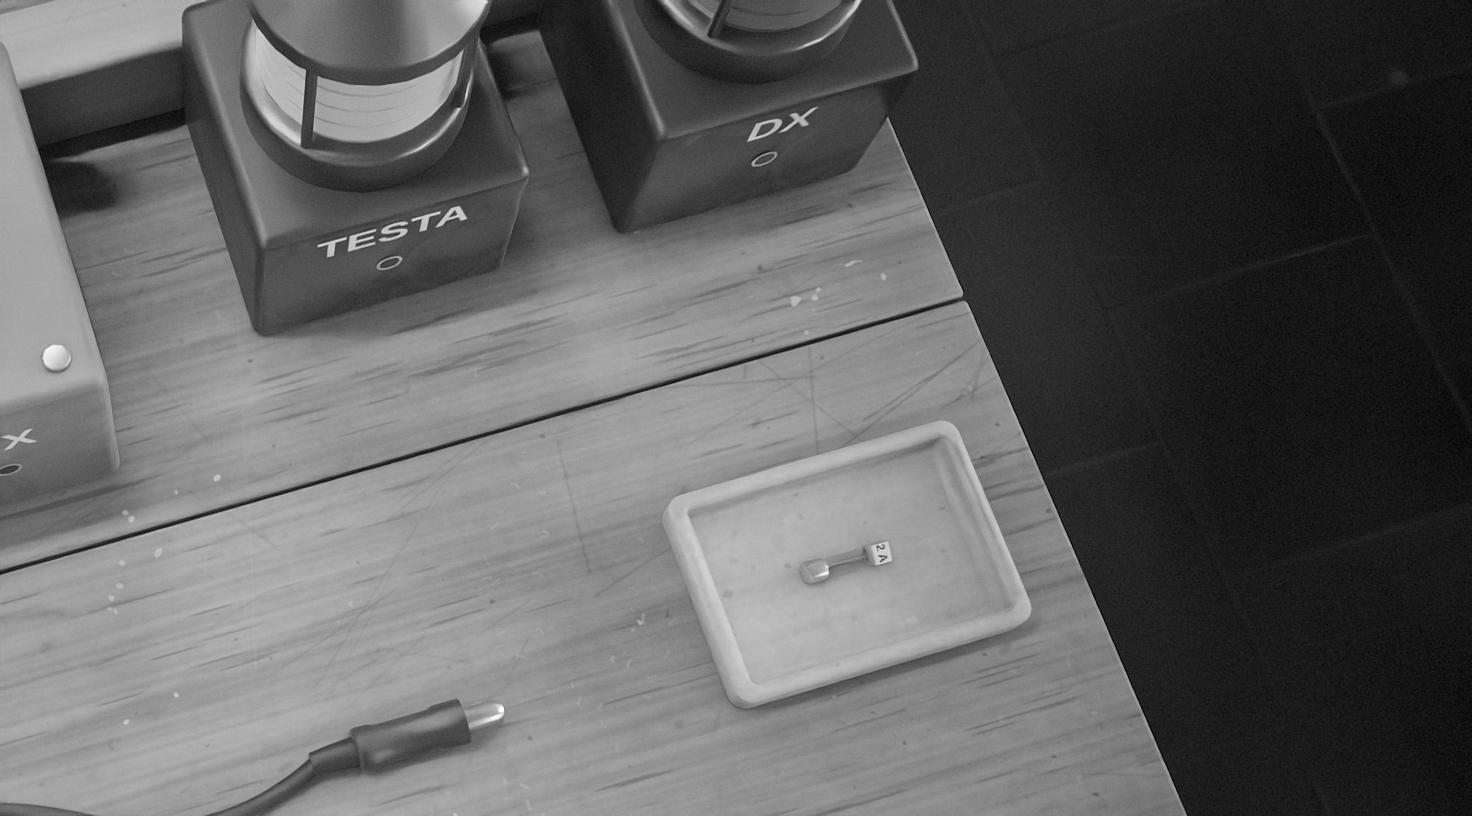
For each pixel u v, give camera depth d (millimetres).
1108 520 1288
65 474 442
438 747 430
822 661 436
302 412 457
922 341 460
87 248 467
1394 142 1357
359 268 439
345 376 459
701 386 458
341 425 456
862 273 465
